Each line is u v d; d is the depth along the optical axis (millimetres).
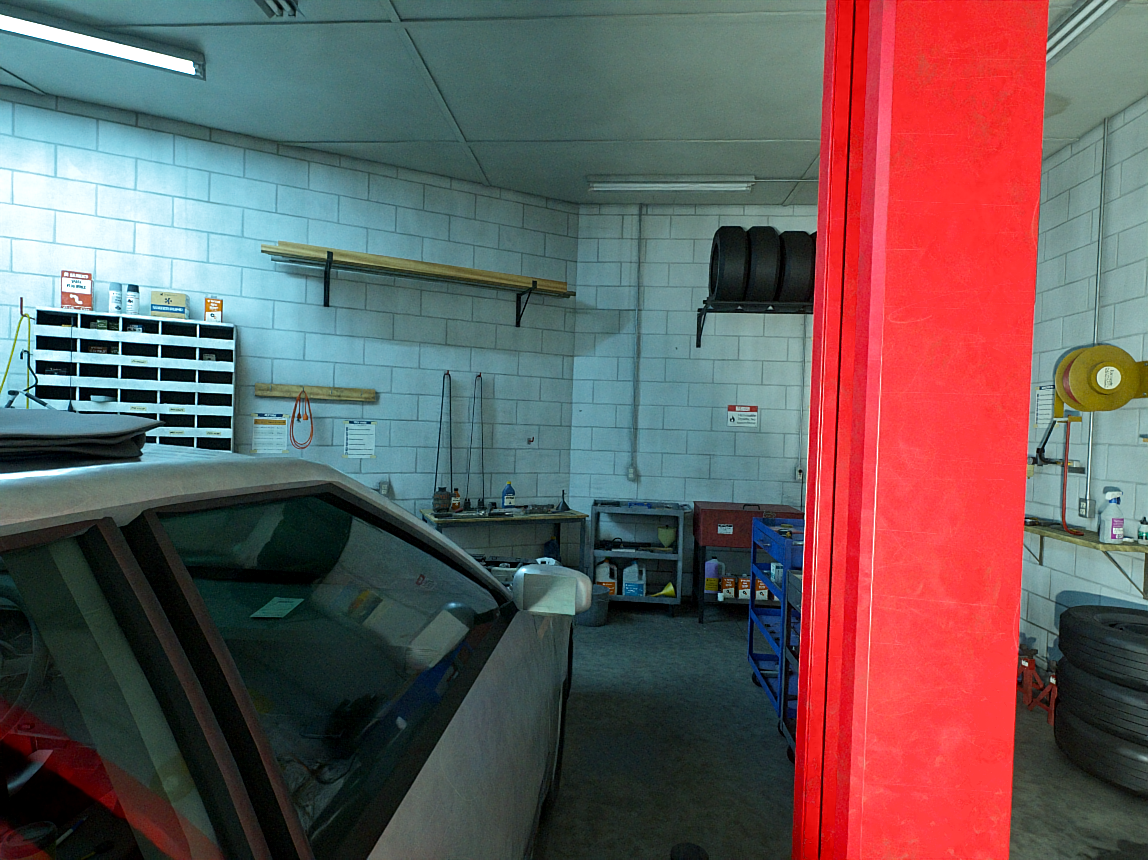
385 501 1122
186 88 3568
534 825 1368
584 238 5206
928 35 823
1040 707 3380
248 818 533
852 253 1100
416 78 3381
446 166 4528
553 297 5036
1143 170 3309
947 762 835
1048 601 3916
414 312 4648
